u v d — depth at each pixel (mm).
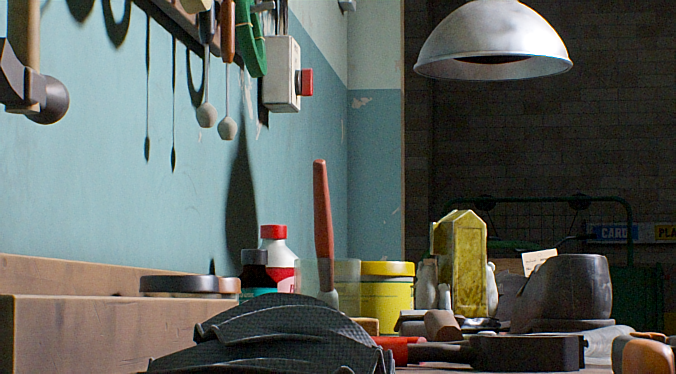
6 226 978
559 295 1324
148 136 1371
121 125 1274
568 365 850
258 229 1986
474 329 1354
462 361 881
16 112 848
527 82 9476
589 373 830
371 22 3167
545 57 1712
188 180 1544
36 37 845
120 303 777
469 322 1353
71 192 1125
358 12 3172
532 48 1706
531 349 846
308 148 2509
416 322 1277
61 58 1103
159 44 1419
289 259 1635
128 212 1295
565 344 849
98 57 1203
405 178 8932
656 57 9381
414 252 8894
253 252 1547
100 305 738
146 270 1288
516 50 1699
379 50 3160
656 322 6009
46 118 876
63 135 1106
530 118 9457
